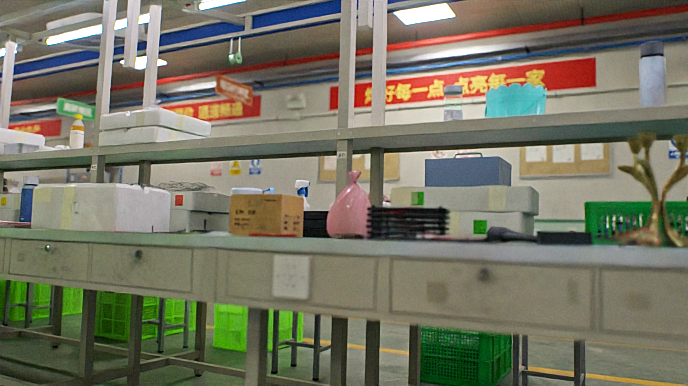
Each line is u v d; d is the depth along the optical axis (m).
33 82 9.041
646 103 1.529
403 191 1.686
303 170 7.286
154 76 2.620
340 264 1.080
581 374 2.471
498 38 6.235
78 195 1.715
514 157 6.034
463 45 6.421
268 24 3.197
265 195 1.546
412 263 1.012
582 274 0.877
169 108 8.526
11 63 3.195
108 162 2.707
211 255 1.231
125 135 2.233
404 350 3.703
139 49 3.689
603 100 5.663
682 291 0.811
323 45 6.940
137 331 2.505
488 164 2.140
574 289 0.881
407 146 1.984
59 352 3.295
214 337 3.613
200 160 2.459
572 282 0.883
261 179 7.589
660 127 1.529
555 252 0.896
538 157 5.903
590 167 5.653
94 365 3.016
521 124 1.517
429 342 3.014
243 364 3.170
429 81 6.573
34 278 1.520
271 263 1.156
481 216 1.580
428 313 0.989
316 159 7.208
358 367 3.183
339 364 1.718
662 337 0.818
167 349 3.501
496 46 6.066
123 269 1.358
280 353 3.498
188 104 8.348
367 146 2.010
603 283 0.862
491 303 0.939
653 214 1.209
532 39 5.890
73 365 2.996
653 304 0.827
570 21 5.564
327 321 4.872
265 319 1.365
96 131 2.351
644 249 0.836
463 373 2.797
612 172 5.563
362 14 1.944
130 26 2.506
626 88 5.542
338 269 1.081
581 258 0.877
